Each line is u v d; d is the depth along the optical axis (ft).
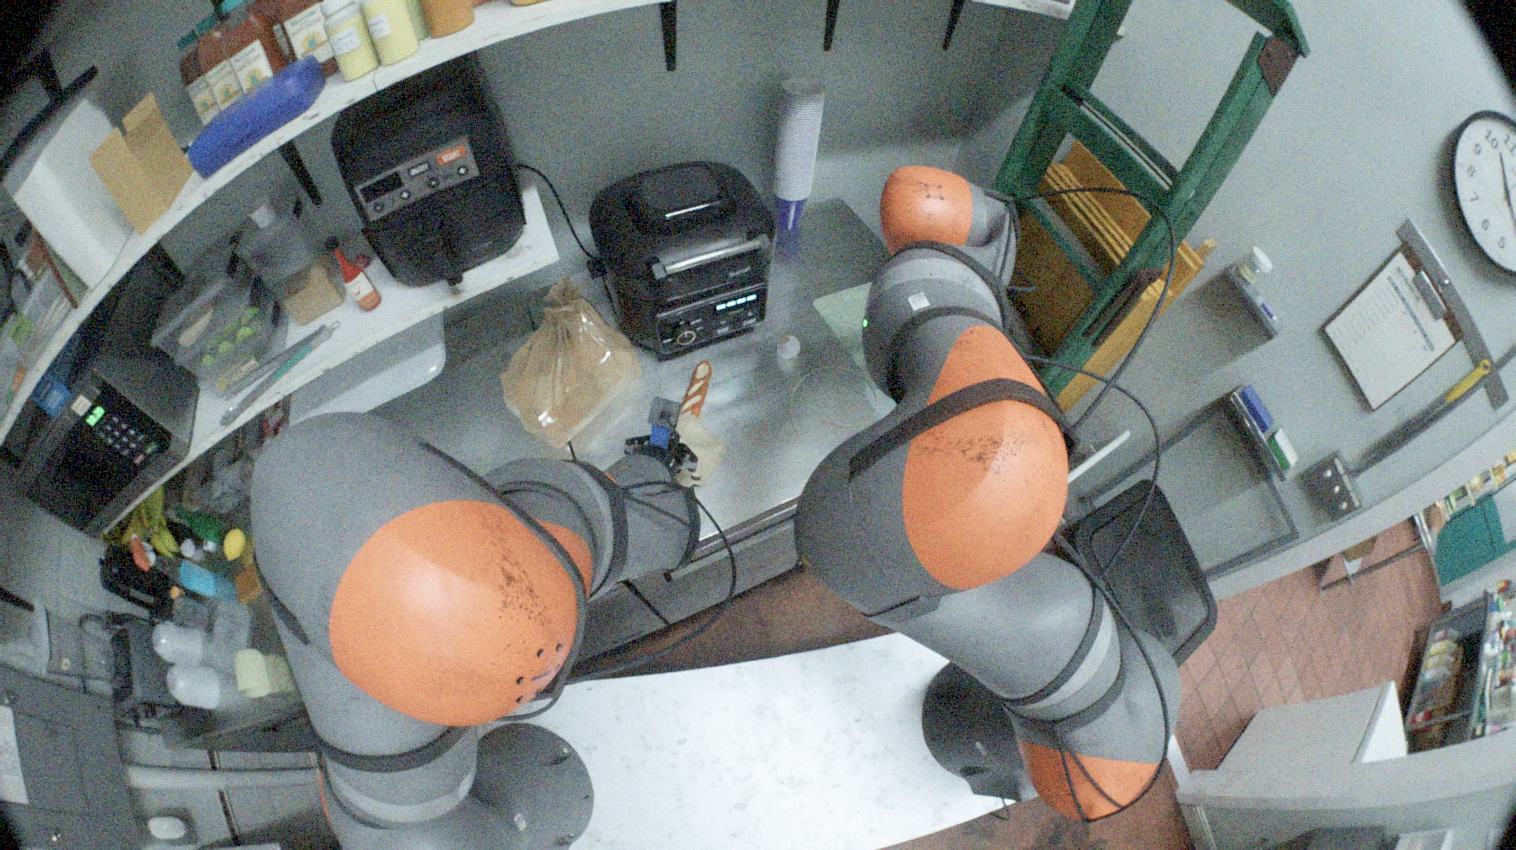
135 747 1.490
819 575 1.275
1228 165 1.611
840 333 3.774
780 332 3.756
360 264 2.533
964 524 0.898
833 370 3.629
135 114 0.672
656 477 2.200
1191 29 1.904
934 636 1.243
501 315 3.754
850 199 5.008
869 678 2.681
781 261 4.092
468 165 1.963
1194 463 3.686
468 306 3.934
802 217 4.367
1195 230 2.856
